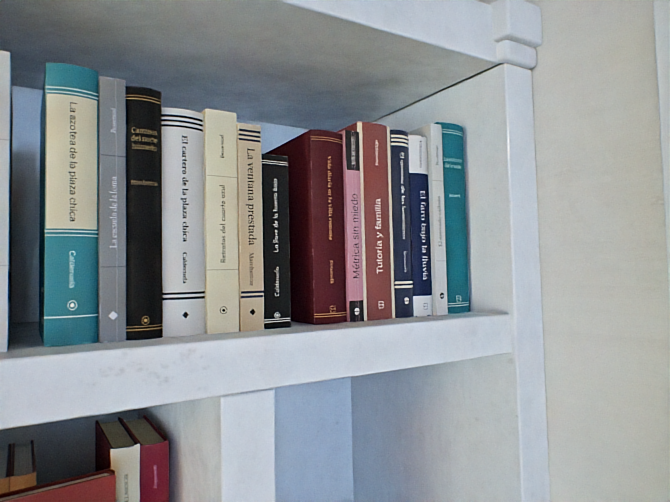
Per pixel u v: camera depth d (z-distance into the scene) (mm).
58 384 358
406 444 770
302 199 552
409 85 689
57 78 414
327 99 737
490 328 587
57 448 662
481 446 645
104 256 421
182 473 515
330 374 473
